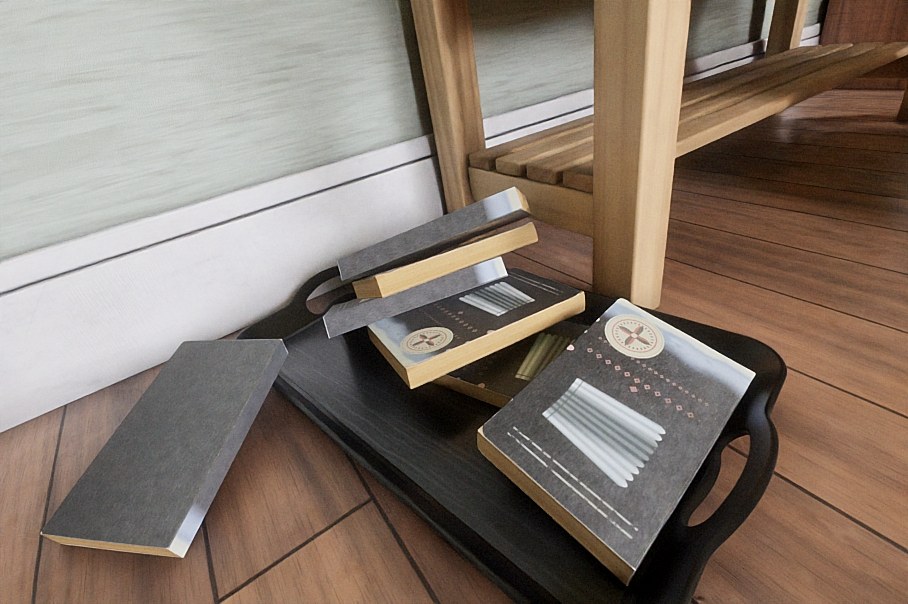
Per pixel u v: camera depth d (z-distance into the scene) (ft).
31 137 1.267
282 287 1.814
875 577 0.736
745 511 0.738
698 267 1.659
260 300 1.780
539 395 0.965
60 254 1.374
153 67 1.370
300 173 1.719
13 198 1.291
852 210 1.863
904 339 1.190
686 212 2.093
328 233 1.847
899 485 0.861
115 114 1.358
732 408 0.949
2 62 1.175
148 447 1.110
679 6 1.004
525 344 1.285
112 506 1.005
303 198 1.744
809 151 2.561
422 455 1.079
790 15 3.032
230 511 1.043
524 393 0.969
